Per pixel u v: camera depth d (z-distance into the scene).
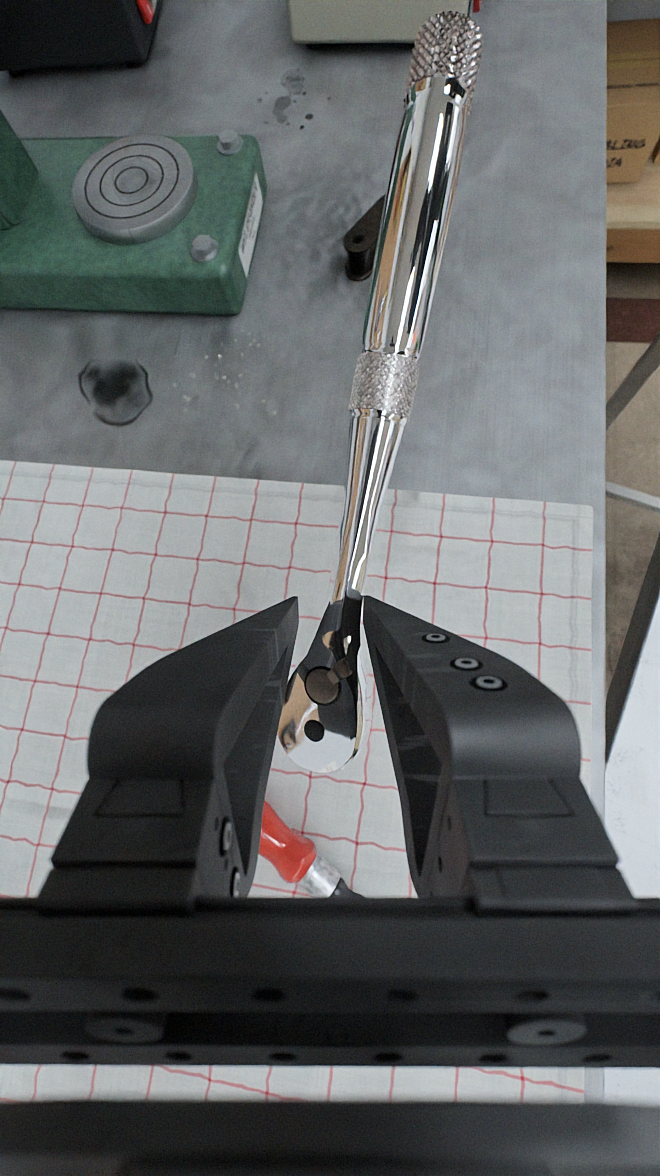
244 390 0.374
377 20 0.424
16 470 0.375
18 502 0.368
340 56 0.453
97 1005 0.057
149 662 0.327
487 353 0.360
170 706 0.074
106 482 0.364
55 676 0.331
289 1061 0.070
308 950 0.054
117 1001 0.057
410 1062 0.070
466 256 0.383
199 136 0.383
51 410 0.388
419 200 0.112
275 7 0.480
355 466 0.125
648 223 1.127
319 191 0.415
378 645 0.124
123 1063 0.071
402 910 0.061
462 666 0.087
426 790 0.101
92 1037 0.067
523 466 0.335
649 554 1.199
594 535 0.318
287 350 0.379
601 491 0.325
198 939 0.055
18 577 0.352
